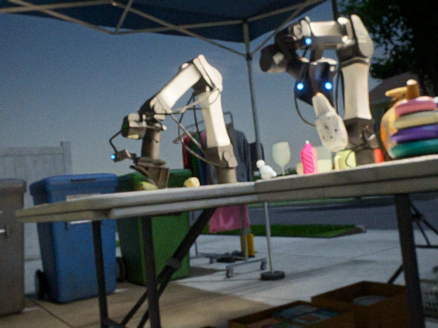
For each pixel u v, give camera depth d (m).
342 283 3.203
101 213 0.758
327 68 1.134
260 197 0.827
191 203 0.827
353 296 2.099
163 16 3.373
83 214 0.788
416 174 0.564
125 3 3.206
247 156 4.265
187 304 3.042
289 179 0.756
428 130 0.884
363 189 0.635
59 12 2.928
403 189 0.583
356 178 0.640
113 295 3.611
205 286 3.597
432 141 0.878
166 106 1.369
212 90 1.498
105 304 1.259
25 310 3.378
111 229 3.655
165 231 3.929
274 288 3.266
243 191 0.891
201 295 3.279
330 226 7.213
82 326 2.745
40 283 3.699
